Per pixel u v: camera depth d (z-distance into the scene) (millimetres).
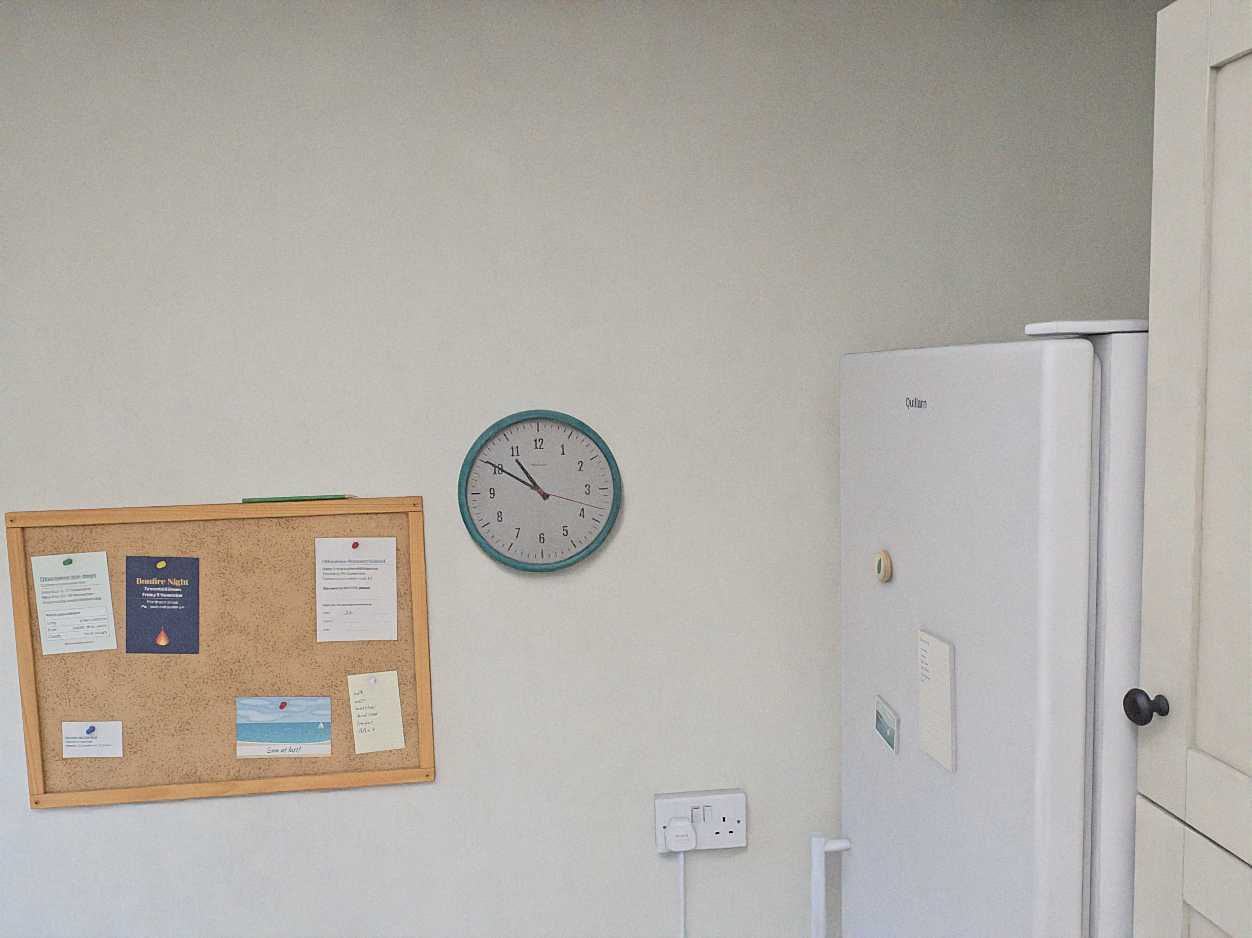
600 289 1505
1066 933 980
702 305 1525
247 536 1471
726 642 1580
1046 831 969
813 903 1541
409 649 1514
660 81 1486
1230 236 819
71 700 1465
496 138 1467
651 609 1561
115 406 1442
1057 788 964
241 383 1459
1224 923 845
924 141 1540
